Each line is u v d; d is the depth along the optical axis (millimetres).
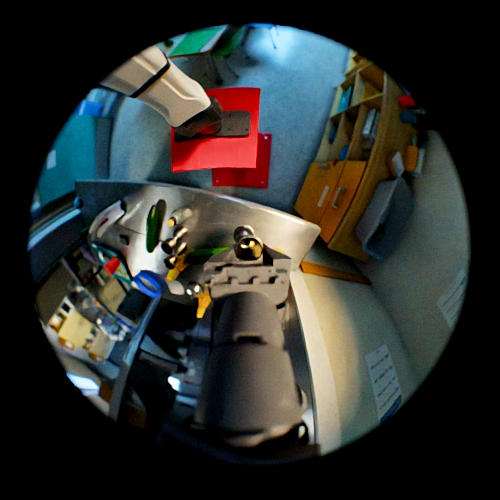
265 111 700
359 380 129
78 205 226
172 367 821
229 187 1120
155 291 576
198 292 483
